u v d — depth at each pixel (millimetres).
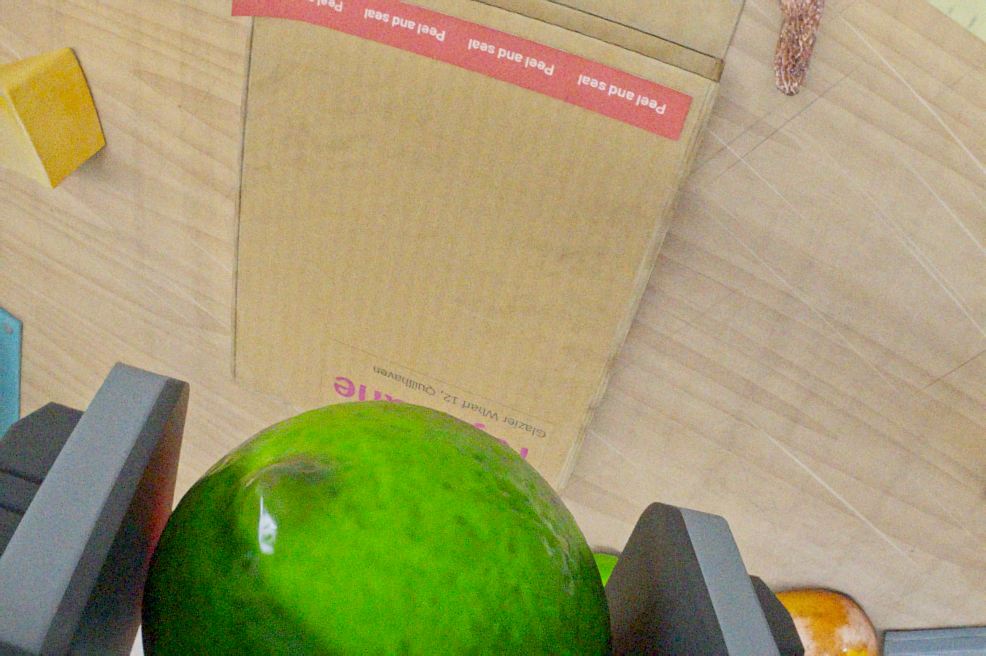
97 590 54
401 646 61
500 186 377
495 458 74
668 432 464
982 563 453
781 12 322
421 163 381
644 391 453
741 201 376
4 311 578
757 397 434
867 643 468
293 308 453
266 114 388
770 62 336
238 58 405
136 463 64
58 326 570
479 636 63
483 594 64
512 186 375
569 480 506
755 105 349
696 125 334
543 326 413
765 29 328
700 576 75
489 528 67
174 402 73
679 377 441
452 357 441
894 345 393
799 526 476
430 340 438
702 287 407
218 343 526
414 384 459
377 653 60
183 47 410
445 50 345
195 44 407
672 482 484
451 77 352
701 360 431
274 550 63
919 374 397
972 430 405
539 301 406
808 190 363
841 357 406
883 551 469
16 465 64
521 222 384
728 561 79
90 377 591
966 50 304
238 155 407
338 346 459
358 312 441
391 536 64
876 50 318
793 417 434
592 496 508
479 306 417
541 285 400
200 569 65
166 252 495
